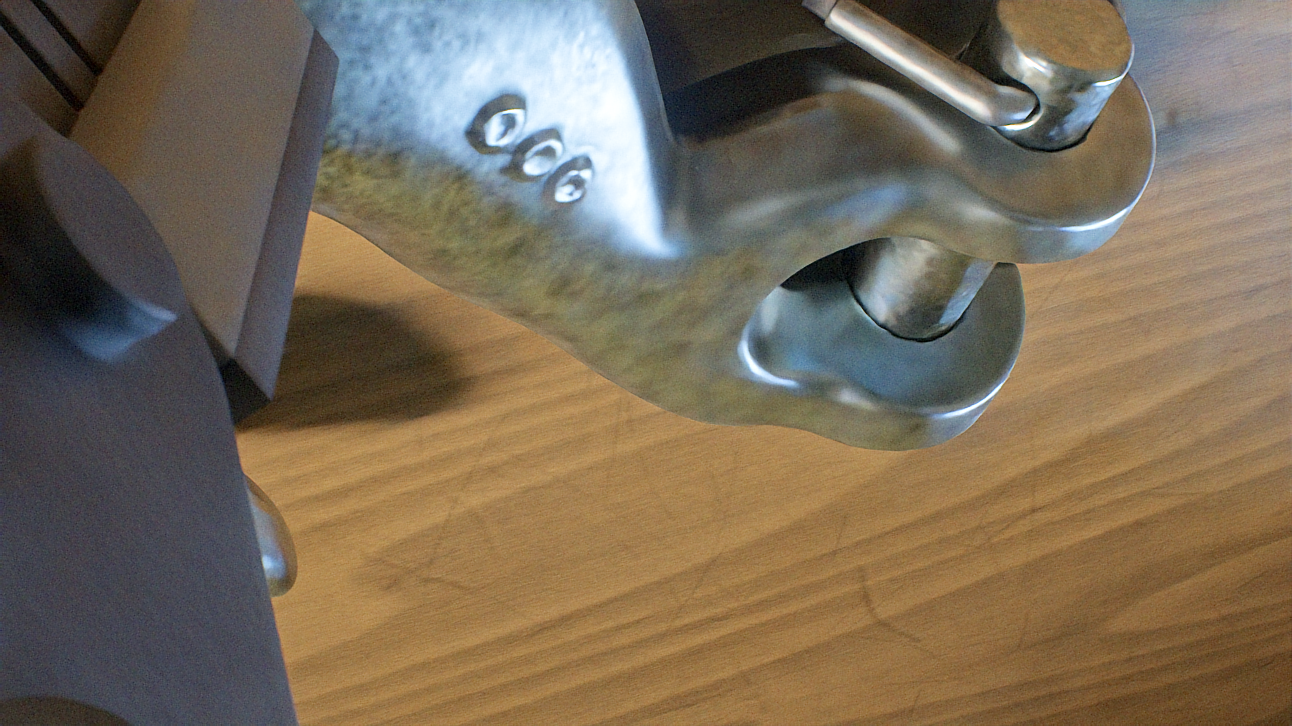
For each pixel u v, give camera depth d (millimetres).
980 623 287
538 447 206
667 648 257
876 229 159
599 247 149
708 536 236
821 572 255
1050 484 258
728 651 264
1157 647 321
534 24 132
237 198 68
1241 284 232
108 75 76
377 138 130
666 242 153
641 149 146
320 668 228
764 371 171
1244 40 192
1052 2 160
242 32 79
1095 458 256
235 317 61
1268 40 194
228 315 61
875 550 255
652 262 154
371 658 231
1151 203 210
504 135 135
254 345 61
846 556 254
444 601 226
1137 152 165
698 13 162
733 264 157
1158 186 208
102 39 79
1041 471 254
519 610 234
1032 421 241
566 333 158
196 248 62
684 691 270
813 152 156
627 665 257
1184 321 234
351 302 176
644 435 212
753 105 157
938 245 170
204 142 68
